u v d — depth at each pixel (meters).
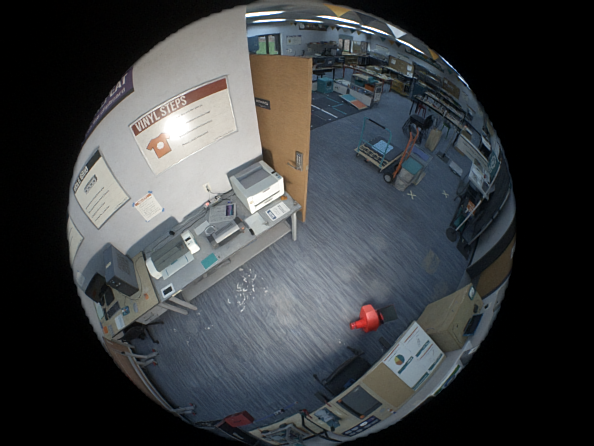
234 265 2.211
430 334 1.325
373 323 1.787
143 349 1.725
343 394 1.069
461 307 1.148
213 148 1.654
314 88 5.411
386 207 2.903
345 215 2.835
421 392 0.852
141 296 1.485
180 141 1.370
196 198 1.911
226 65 1.128
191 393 1.488
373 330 1.972
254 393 1.599
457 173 3.367
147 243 1.778
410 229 2.680
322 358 1.838
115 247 1.451
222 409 1.412
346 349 1.878
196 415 1.236
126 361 1.058
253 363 1.814
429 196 3.031
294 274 2.391
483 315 0.926
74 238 0.846
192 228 1.899
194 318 2.075
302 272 2.402
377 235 2.645
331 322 2.062
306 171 1.982
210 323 2.054
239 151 1.880
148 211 1.567
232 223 1.830
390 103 5.232
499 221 1.657
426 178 3.280
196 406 1.362
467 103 4.881
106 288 1.330
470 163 3.755
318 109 4.634
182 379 1.593
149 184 1.411
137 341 1.773
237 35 0.929
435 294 2.116
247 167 2.106
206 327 2.024
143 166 1.262
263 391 1.619
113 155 0.968
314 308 2.160
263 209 2.002
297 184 2.226
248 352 1.885
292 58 1.080
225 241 1.772
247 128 1.742
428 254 2.444
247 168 1.985
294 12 1.866
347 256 2.496
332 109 4.650
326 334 1.990
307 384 1.669
